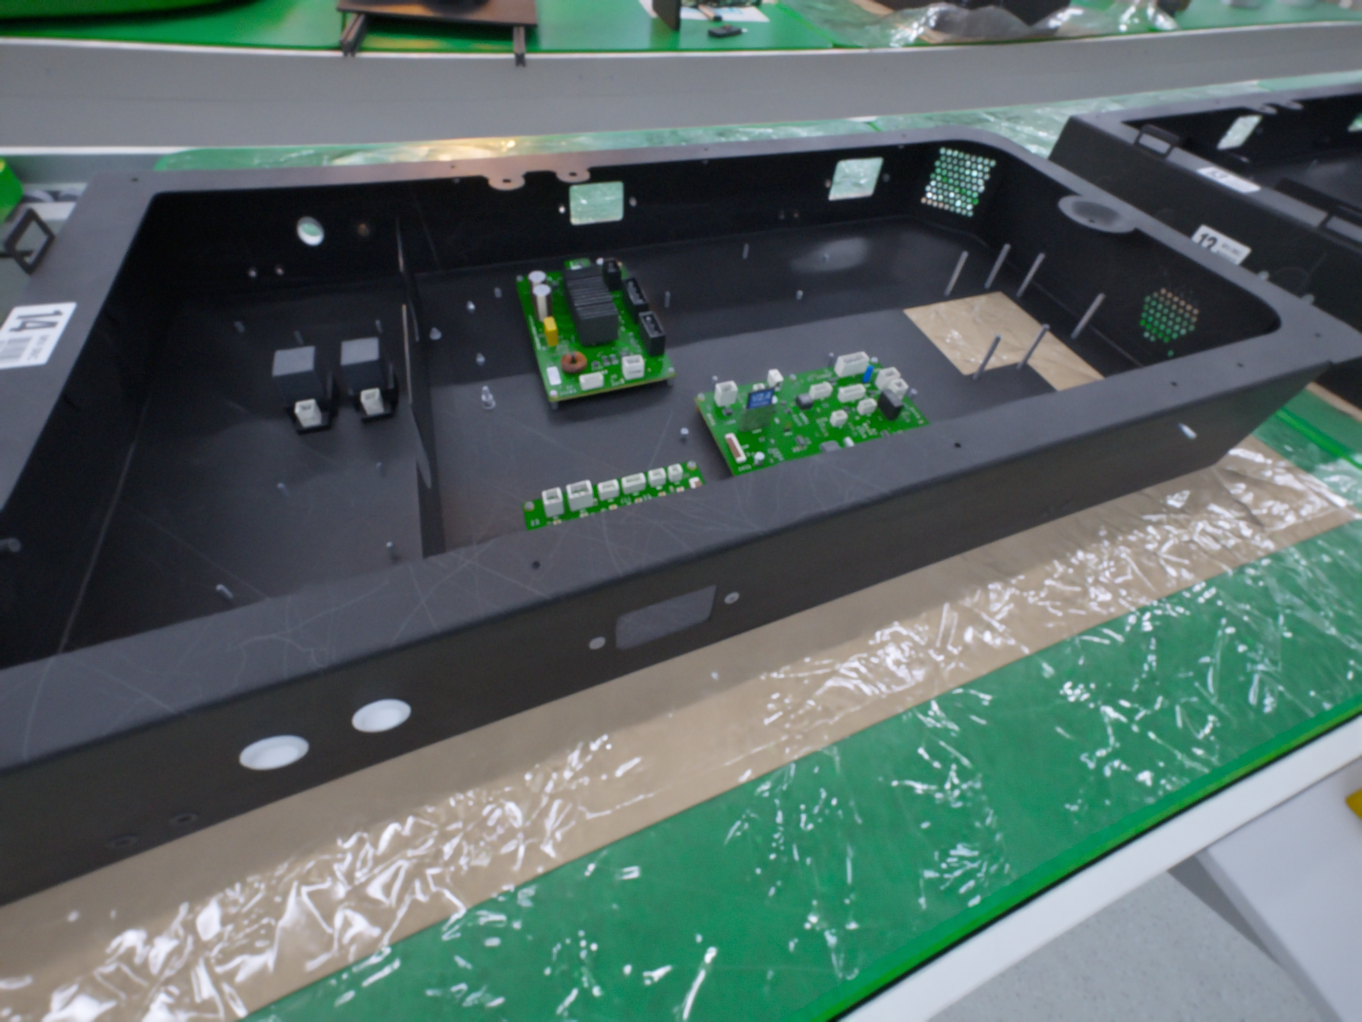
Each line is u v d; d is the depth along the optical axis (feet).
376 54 3.246
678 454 1.447
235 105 3.171
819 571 1.077
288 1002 0.780
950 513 1.124
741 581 0.980
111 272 1.175
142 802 0.762
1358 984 0.928
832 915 0.884
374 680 0.769
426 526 1.024
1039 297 2.099
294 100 3.239
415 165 1.609
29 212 1.179
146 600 1.094
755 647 1.143
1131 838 1.064
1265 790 1.087
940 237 2.342
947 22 4.583
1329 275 1.811
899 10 4.937
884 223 2.380
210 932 0.811
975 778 1.029
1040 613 1.249
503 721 1.013
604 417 1.508
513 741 0.994
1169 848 1.008
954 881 0.927
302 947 0.806
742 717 1.053
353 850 0.878
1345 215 1.763
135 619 1.070
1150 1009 3.008
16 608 0.965
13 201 2.072
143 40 2.946
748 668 1.114
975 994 2.965
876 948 0.864
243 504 1.245
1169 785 1.055
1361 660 1.259
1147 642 1.239
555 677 0.967
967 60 4.599
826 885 0.908
